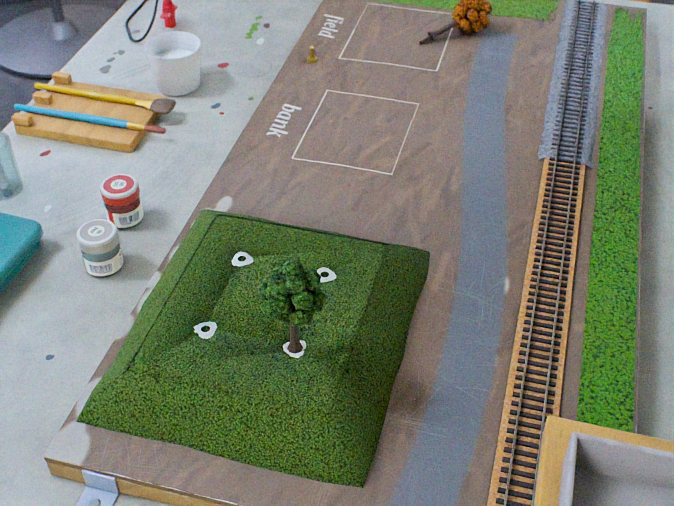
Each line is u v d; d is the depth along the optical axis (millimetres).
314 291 597
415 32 1058
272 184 839
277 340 650
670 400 680
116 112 951
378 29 1063
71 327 735
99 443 621
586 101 939
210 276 700
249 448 608
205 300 680
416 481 599
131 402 625
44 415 668
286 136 898
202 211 795
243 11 1147
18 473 631
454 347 688
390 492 592
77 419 634
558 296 719
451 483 598
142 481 599
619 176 849
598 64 1000
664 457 422
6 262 756
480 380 664
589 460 438
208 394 617
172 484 597
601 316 712
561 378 661
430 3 1112
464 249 772
